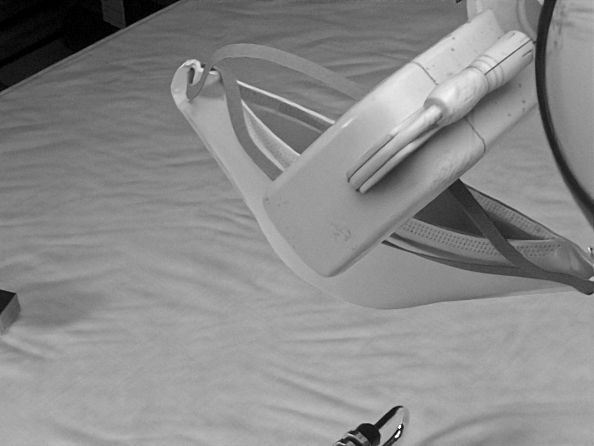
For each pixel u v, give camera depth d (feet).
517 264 1.627
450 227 1.747
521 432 2.941
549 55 0.777
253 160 1.622
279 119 1.664
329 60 4.347
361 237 1.212
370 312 3.276
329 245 1.239
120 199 3.632
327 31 4.517
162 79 4.201
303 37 4.474
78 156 3.804
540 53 0.784
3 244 3.428
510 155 3.907
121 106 4.051
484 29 1.267
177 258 3.421
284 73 4.263
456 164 1.166
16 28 10.112
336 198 1.206
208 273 3.375
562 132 0.771
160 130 3.944
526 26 1.338
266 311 3.259
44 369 3.027
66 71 4.222
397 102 1.163
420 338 3.201
